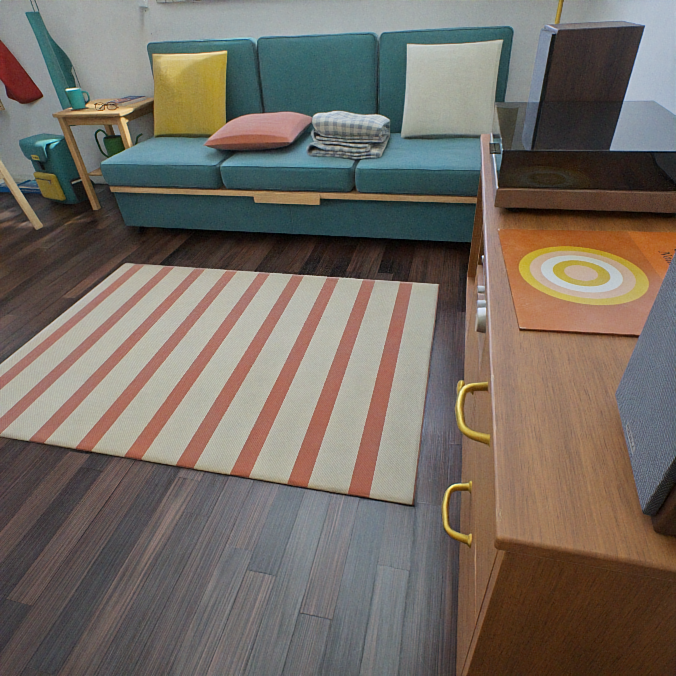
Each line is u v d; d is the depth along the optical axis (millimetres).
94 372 1584
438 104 2152
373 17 2331
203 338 1708
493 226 871
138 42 2650
